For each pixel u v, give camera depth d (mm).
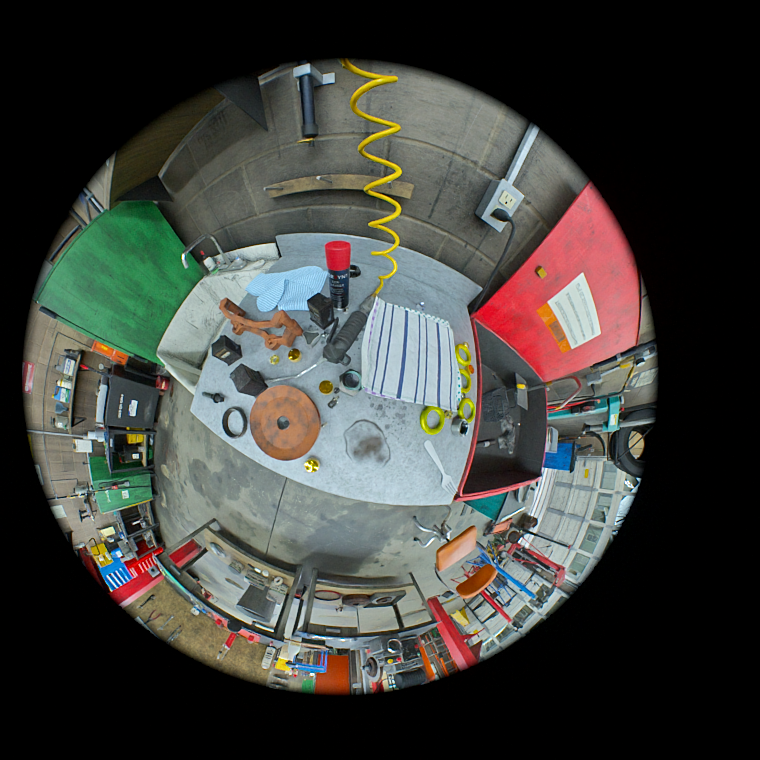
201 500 766
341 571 593
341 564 639
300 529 796
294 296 301
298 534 774
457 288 293
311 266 347
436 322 292
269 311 304
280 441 212
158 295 234
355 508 879
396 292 321
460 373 261
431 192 98
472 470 349
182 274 309
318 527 812
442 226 168
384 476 209
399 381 251
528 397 358
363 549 716
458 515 748
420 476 205
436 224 172
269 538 727
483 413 412
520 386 320
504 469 320
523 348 252
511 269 136
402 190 113
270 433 215
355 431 233
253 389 221
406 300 314
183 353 478
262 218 242
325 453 222
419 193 114
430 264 272
